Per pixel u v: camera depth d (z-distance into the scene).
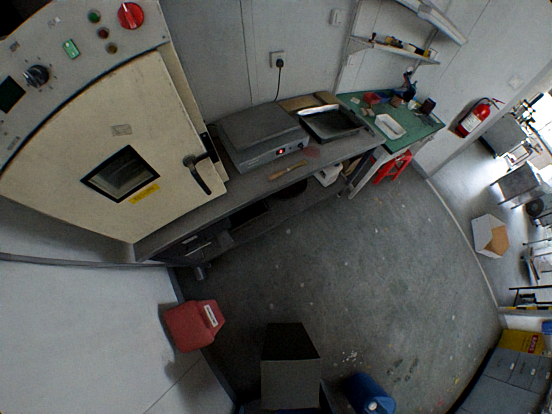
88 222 0.298
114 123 0.192
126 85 0.158
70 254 0.380
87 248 0.487
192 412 0.446
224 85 0.667
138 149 0.268
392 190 1.598
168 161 0.346
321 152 0.730
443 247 1.333
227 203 0.618
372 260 1.303
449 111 0.999
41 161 0.121
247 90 0.758
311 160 0.709
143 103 0.202
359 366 0.936
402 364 0.899
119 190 0.334
